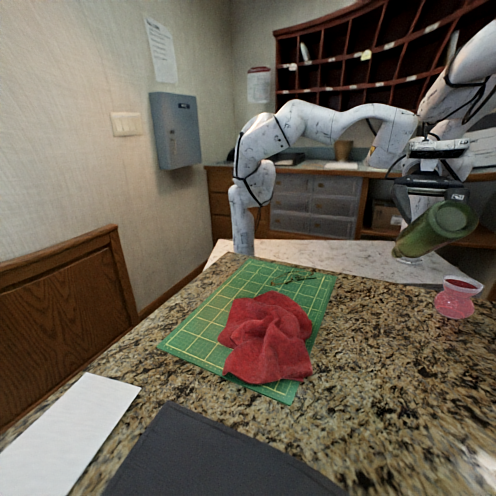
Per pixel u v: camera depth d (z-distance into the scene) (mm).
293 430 388
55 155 1127
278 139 675
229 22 2150
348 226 1801
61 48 1134
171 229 1891
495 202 1802
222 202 2194
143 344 560
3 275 979
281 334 492
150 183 1649
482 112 793
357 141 2091
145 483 341
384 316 617
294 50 2034
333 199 1809
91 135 1254
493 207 1804
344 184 1741
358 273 993
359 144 2092
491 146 1451
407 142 650
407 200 504
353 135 2087
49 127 1100
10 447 403
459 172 907
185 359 516
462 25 1650
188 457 357
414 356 505
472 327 579
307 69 1957
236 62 2267
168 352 535
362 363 495
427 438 386
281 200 1980
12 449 400
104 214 1389
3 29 1028
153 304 1823
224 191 2148
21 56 1047
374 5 1598
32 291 1060
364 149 2071
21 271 1015
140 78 1454
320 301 675
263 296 671
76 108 1178
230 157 2311
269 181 952
